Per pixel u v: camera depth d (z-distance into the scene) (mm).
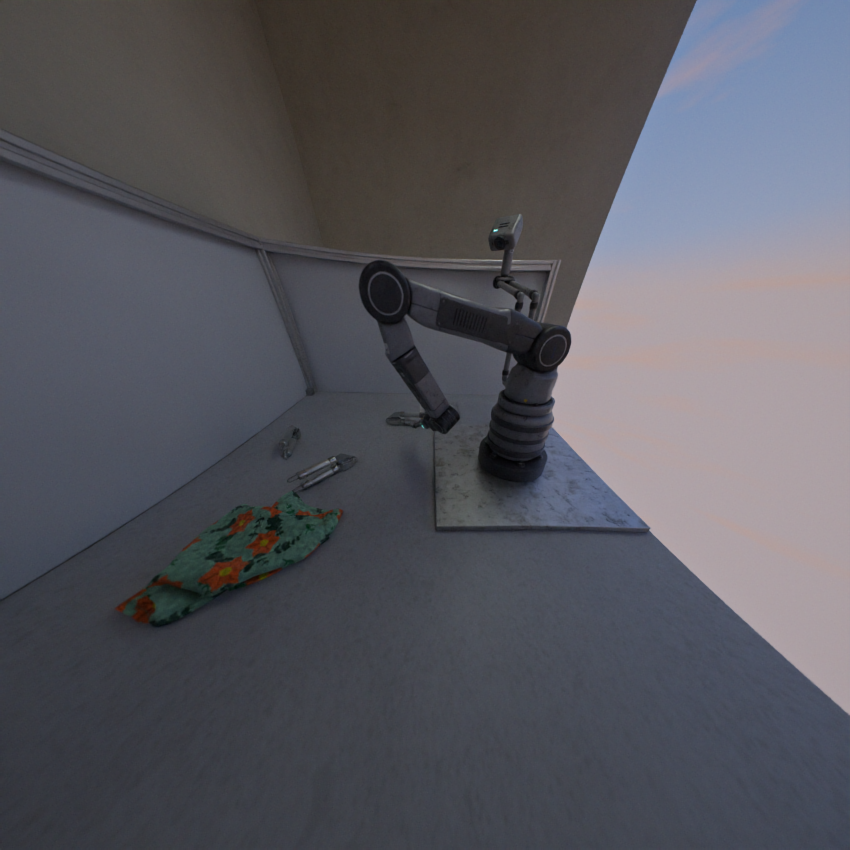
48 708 347
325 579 435
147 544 502
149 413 569
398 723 309
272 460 720
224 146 909
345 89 1288
